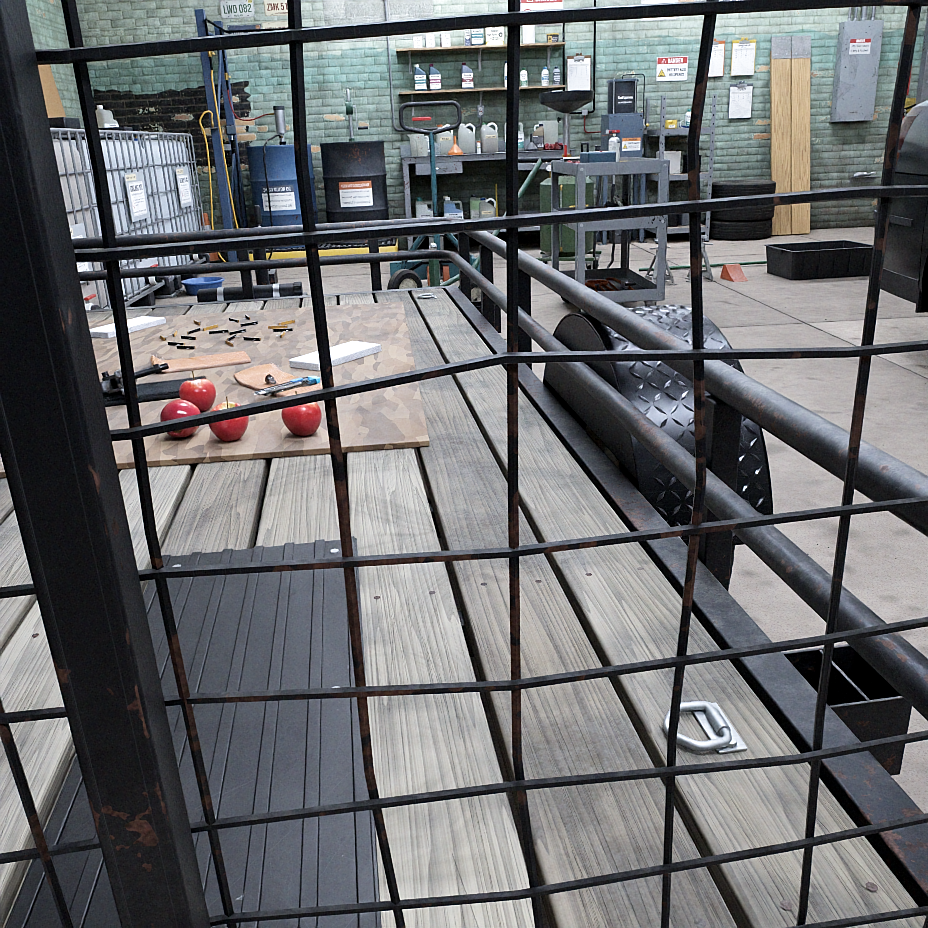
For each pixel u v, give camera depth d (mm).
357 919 625
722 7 301
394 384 329
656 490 1369
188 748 813
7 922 634
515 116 309
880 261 344
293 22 285
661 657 928
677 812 716
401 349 2310
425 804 736
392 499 1372
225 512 1351
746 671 905
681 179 7863
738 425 1061
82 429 287
